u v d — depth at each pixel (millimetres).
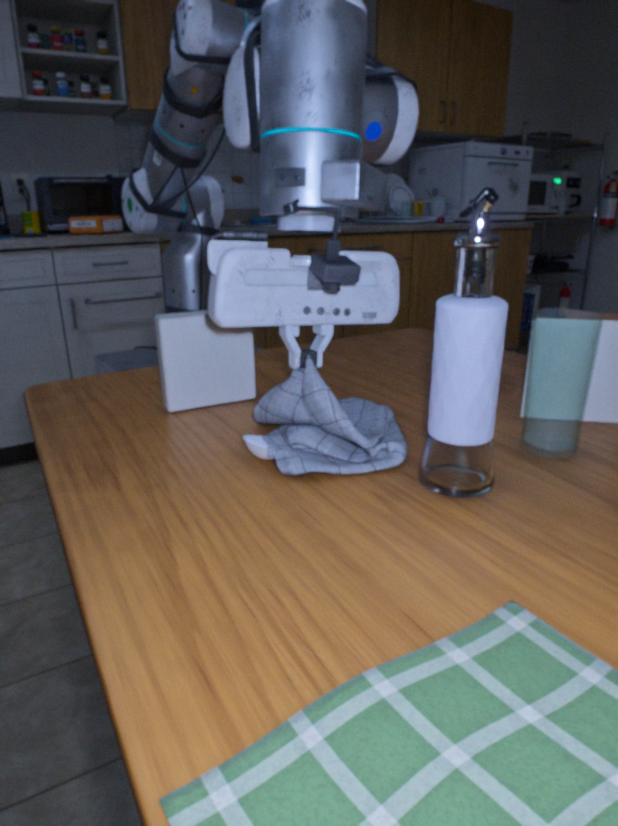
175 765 253
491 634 329
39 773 988
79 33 2169
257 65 520
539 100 3881
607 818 223
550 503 477
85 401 754
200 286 1205
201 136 978
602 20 3577
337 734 266
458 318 442
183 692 293
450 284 3136
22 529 1784
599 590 366
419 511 469
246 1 3440
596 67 3683
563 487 504
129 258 2193
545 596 362
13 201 2450
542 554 407
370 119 585
